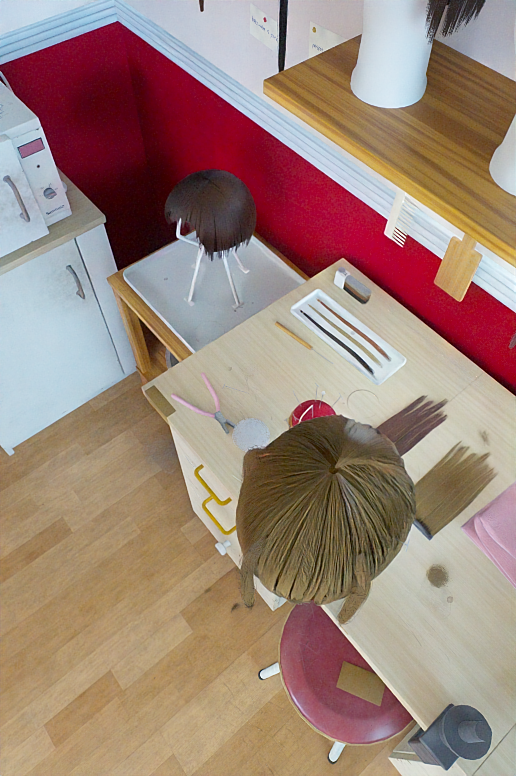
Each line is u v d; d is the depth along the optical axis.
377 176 1.077
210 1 1.183
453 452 1.016
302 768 1.398
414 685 0.820
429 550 0.923
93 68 1.562
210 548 1.684
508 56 0.762
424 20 0.658
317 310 1.180
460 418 1.053
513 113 0.733
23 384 1.629
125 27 1.517
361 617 0.868
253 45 1.152
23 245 1.323
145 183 1.947
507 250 0.610
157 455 1.845
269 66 1.148
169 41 1.365
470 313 1.082
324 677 1.077
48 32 1.417
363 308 1.193
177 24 1.321
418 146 0.697
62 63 1.499
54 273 1.430
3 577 1.641
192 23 1.273
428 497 0.965
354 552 0.579
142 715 1.457
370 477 0.586
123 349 1.823
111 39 1.541
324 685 1.070
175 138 1.638
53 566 1.657
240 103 1.277
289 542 0.577
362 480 0.580
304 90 0.762
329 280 1.235
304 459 0.593
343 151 1.113
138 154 1.848
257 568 0.637
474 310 1.069
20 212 1.261
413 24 0.657
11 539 1.699
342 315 1.178
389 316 1.182
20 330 1.484
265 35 1.106
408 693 0.814
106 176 1.824
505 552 0.904
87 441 1.872
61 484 1.792
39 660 1.525
